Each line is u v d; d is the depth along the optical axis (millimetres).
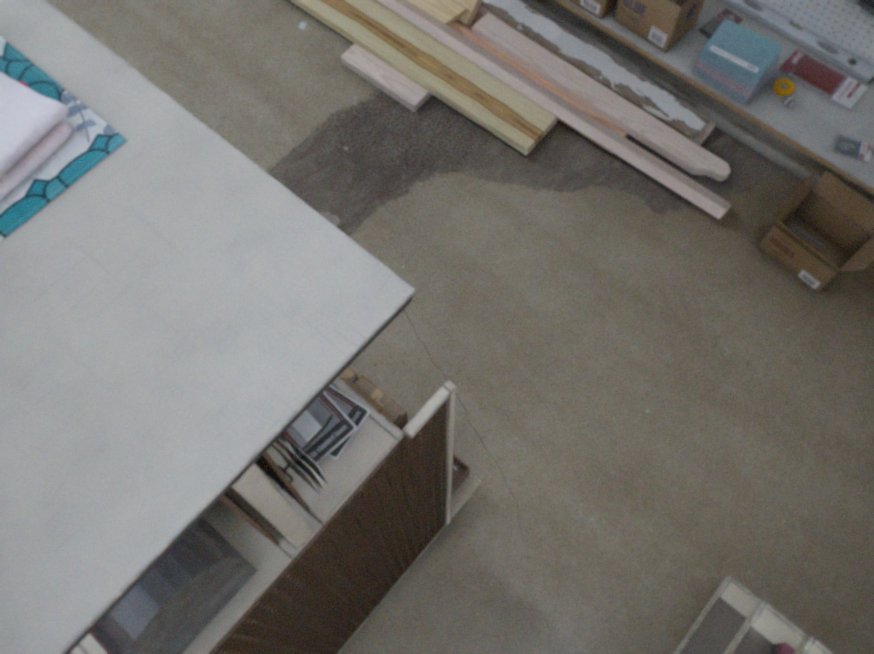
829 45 2696
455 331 2601
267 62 3052
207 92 2996
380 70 2987
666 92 2847
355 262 815
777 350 2570
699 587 2281
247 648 1224
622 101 2877
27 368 770
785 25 2732
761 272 2683
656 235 2742
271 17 3142
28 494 721
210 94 2992
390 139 2908
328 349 776
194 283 806
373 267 813
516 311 2629
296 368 768
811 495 2384
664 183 2713
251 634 1187
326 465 1166
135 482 725
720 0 2808
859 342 2580
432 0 3041
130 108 894
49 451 737
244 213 839
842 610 2256
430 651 2215
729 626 2099
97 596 686
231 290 803
